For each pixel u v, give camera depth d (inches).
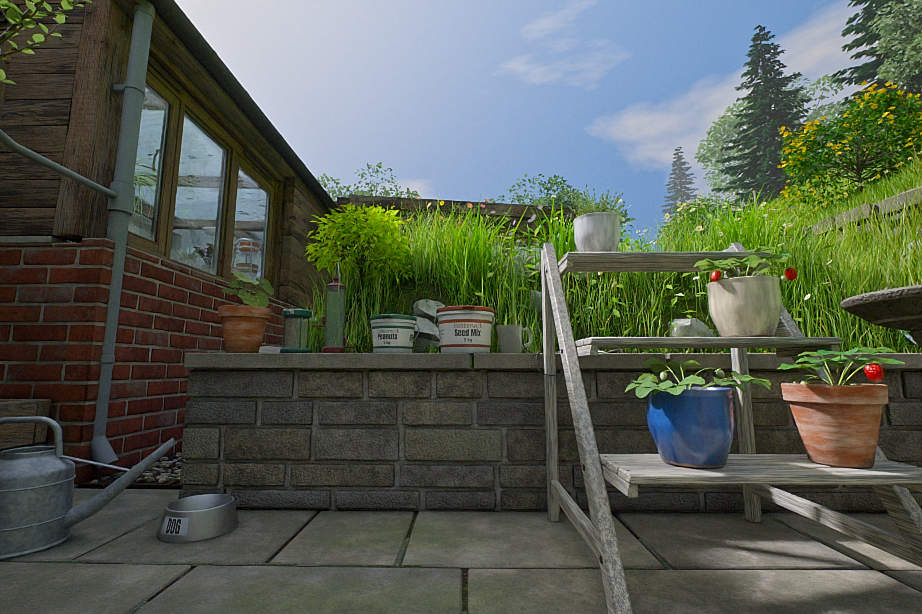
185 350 87.57
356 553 40.74
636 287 79.94
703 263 41.72
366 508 52.71
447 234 82.90
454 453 53.34
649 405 32.44
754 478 28.28
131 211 72.20
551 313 52.38
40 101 71.63
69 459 44.21
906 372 53.85
